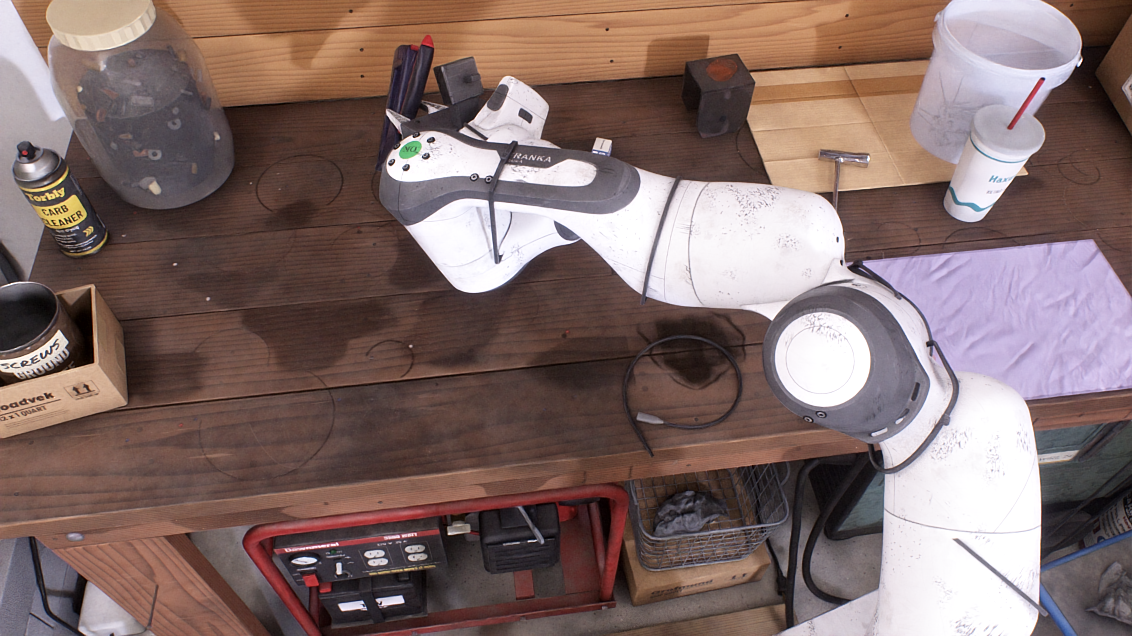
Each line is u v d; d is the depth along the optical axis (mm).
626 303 1219
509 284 1236
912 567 639
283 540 1441
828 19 1471
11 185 1538
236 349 1156
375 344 1166
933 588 626
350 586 1610
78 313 1120
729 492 1962
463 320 1194
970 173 1263
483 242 837
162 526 1108
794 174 1377
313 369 1140
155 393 1112
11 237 1637
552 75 1483
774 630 1852
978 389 631
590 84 1503
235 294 1210
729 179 1373
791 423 1111
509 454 1074
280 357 1150
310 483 1043
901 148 1421
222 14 1306
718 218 705
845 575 1967
